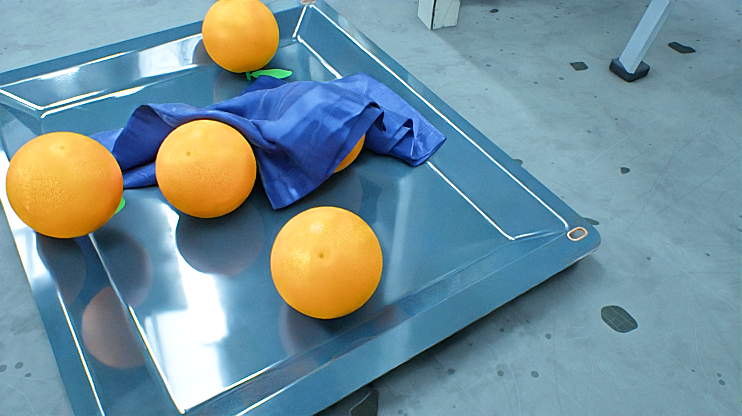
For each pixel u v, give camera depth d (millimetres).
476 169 537
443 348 428
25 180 410
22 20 708
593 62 695
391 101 603
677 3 803
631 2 800
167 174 454
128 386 384
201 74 645
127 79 623
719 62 705
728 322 453
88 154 428
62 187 412
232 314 438
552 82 663
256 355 416
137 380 392
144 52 633
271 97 527
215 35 597
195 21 722
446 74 666
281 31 695
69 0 745
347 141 494
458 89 647
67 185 413
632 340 438
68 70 602
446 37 720
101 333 408
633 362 426
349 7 761
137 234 487
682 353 433
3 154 513
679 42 733
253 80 641
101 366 386
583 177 558
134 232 489
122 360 399
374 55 642
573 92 652
